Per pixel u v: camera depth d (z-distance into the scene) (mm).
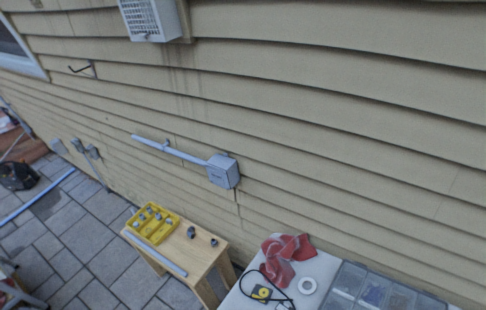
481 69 401
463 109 459
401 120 554
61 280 1767
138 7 627
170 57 808
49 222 2215
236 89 757
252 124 815
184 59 781
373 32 466
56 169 2840
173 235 1390
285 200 982
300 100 667
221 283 1708
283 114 716
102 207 2312
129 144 1476
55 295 1681
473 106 447
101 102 1318
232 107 822
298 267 970
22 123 2885
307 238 1041
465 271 714
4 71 2041
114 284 1731
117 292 1685
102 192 2467
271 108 727
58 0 933
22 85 2013
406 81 493
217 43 688
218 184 1019
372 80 530
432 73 459
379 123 585
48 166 2904
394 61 486
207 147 1044
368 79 533
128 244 1986
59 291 1702
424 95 487
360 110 595
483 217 581
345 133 663
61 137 2353
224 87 777
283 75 637
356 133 647
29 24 1203
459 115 468
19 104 2544
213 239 1314
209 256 1281
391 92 521
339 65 551
